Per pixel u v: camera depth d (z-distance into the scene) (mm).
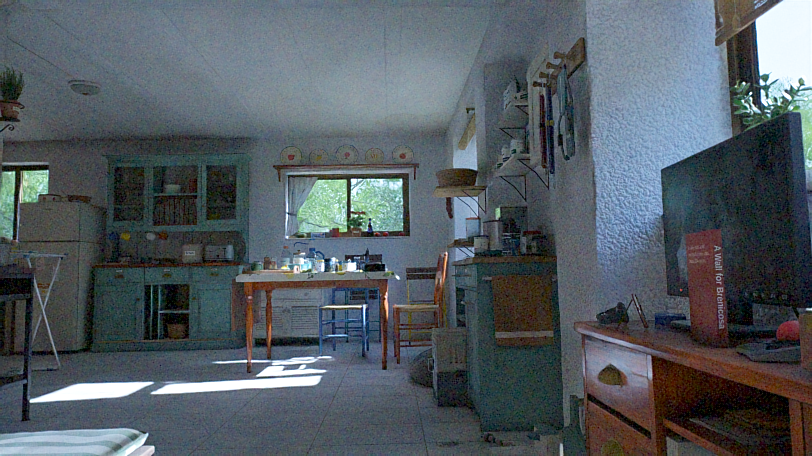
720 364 811
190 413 3130
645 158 1826
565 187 2114
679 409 1055
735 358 816
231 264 5950
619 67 1847
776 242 967
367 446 2466
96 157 6501
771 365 752
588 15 1860
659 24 1863
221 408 3235
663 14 1867
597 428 1352
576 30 1959
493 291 2651
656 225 1810
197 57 4107
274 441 2568
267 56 4134
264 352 5591
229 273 5962
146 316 5956
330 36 3807
